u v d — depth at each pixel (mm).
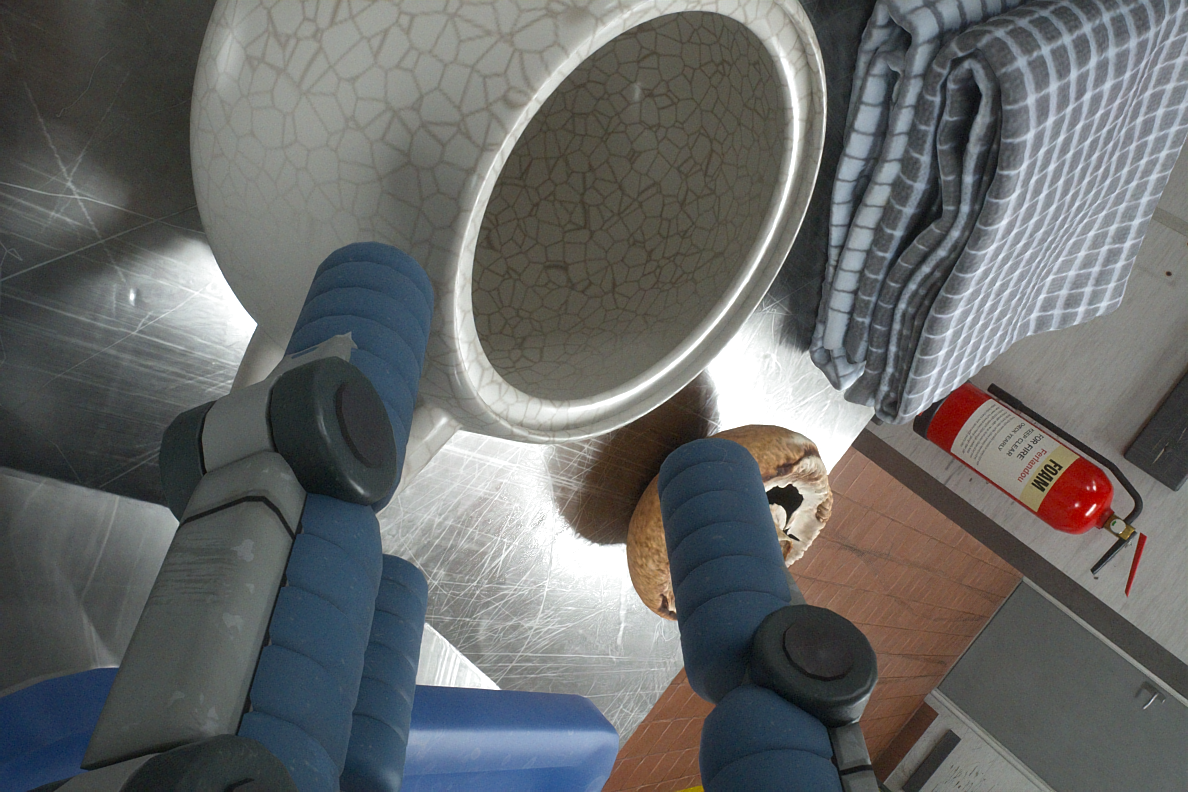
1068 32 312
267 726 73
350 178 160
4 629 244
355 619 88
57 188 195
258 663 77
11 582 238
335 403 94
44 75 182
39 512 233
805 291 422
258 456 91
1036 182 335
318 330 113
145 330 225
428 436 189
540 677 459
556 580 418
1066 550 2024
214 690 72
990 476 2003
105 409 230
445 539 348
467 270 166
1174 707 6027
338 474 91
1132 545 1965
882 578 4305
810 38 188
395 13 155
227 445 93
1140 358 2037
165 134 203
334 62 158
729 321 228
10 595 240
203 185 180
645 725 3358
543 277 269
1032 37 305
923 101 330
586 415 211
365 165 158
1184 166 2077
